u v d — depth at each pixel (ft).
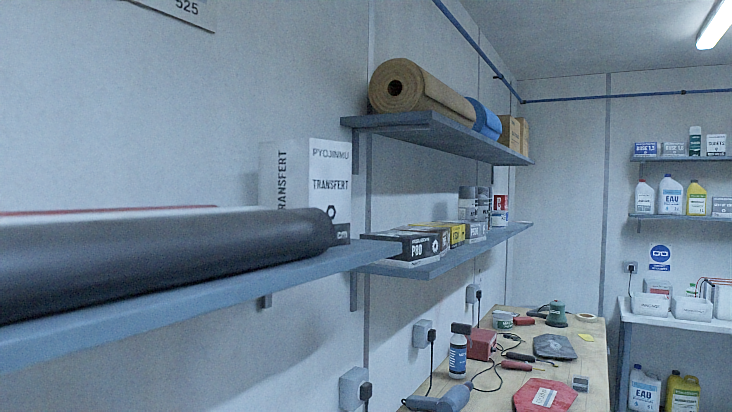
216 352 2.422
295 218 1.733
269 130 2.759
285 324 2.967
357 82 3.729
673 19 6.613
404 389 4.910
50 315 0.993
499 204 7.608
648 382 9.071
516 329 7.515
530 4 6.339
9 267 0.843
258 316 2.724
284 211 1.732
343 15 3.490
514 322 7.760
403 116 3.216
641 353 9.707
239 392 2.590
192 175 2.243
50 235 0.948
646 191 9.156
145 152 1.998
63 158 1.675
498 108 8.912
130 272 1.071
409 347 4.995
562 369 5.798
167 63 2.081
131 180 1.941
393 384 4.629
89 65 1.748
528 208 10.848
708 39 6.706
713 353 9.017
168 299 1.174
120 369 1.912
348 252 2.105
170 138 2.116
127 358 1.942
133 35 1.915
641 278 9.679
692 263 9.184
